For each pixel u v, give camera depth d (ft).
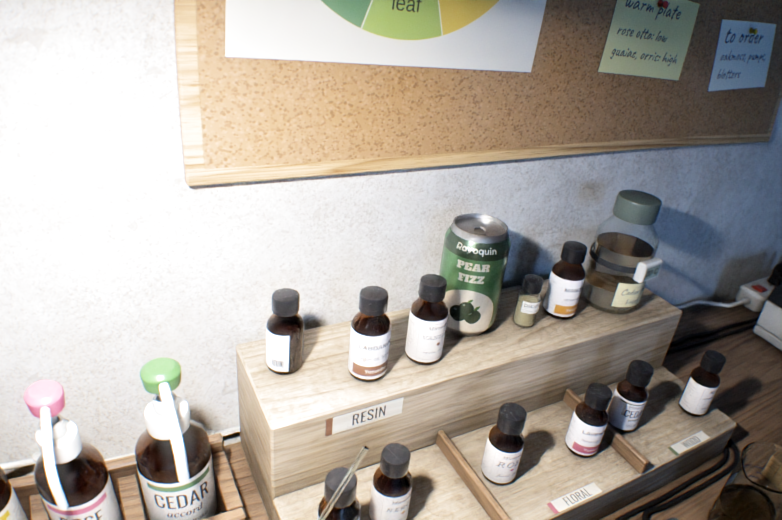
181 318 1.758
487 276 1.838
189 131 1.470
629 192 2.130
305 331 1.914
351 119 1.666
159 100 1.437
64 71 1.295
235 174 1.582
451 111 1.817
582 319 2.157
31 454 1.715
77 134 1.379
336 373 1.742
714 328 3.032
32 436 1.690
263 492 1.773
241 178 1.596
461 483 1.768
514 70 1.854
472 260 1.807
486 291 1.869
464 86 1.796
